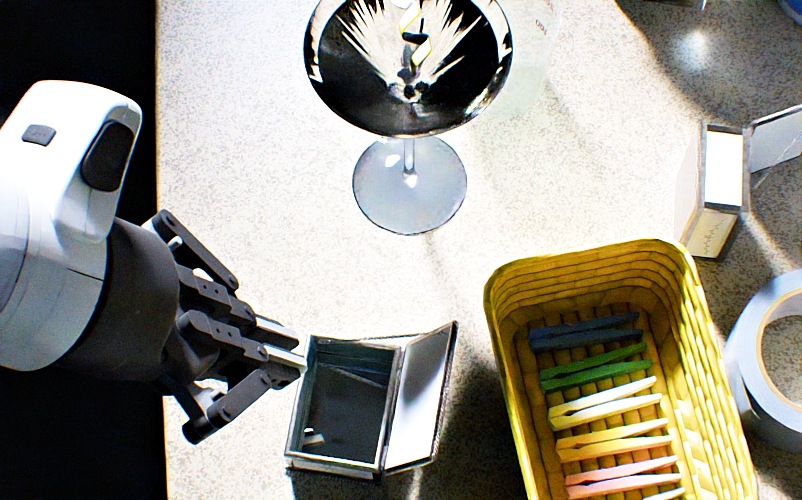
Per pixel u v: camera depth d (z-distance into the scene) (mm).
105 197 570
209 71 934
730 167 813
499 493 816
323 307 865
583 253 806
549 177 901
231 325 702
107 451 1743
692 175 824
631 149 910
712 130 822
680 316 827
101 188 567
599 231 885
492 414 836
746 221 888
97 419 1761
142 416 1763
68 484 1724
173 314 611
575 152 909
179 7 956
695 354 810
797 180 900
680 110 922
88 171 560
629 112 921
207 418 631
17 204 533
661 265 830
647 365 838
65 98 583
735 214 804
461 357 851
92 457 1740
